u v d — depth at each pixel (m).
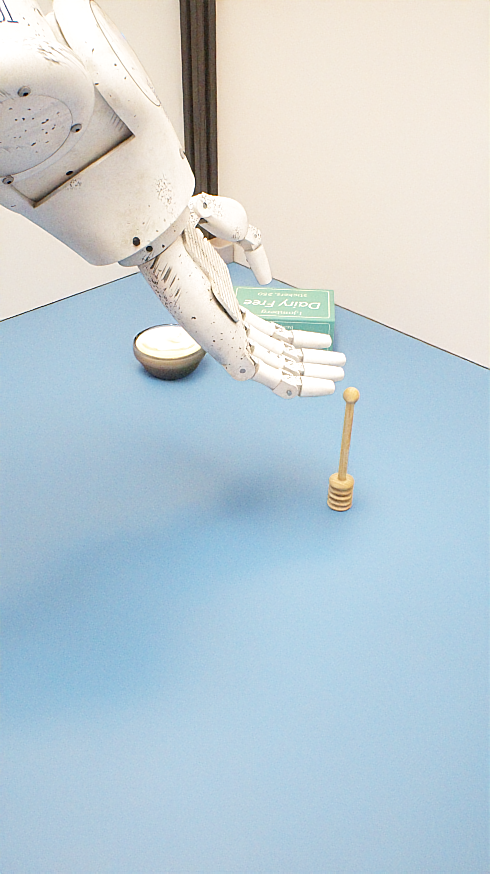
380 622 0.565
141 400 0.795
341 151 0.875
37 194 0.436
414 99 0.788
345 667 0.533
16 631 0.555
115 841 0.437
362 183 0.872
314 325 0.831
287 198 0.960
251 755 0.480
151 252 0.468
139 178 0.433
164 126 0.433
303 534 0.638
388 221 0.867
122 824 0.445
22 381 0.822
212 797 0.458
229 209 0.547
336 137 0.873
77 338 0.897
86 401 0.793
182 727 0.495
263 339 0.560
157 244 0.466
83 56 0.388
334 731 0.493
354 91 0.833
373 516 0.656
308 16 0.837
